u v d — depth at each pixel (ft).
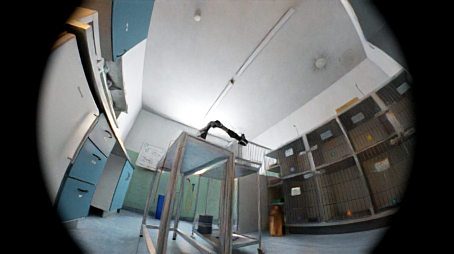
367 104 3.981
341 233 3.029
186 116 11.642
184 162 3.769
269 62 6.951
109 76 3.944
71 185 1.326
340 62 6.072
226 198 2.306
